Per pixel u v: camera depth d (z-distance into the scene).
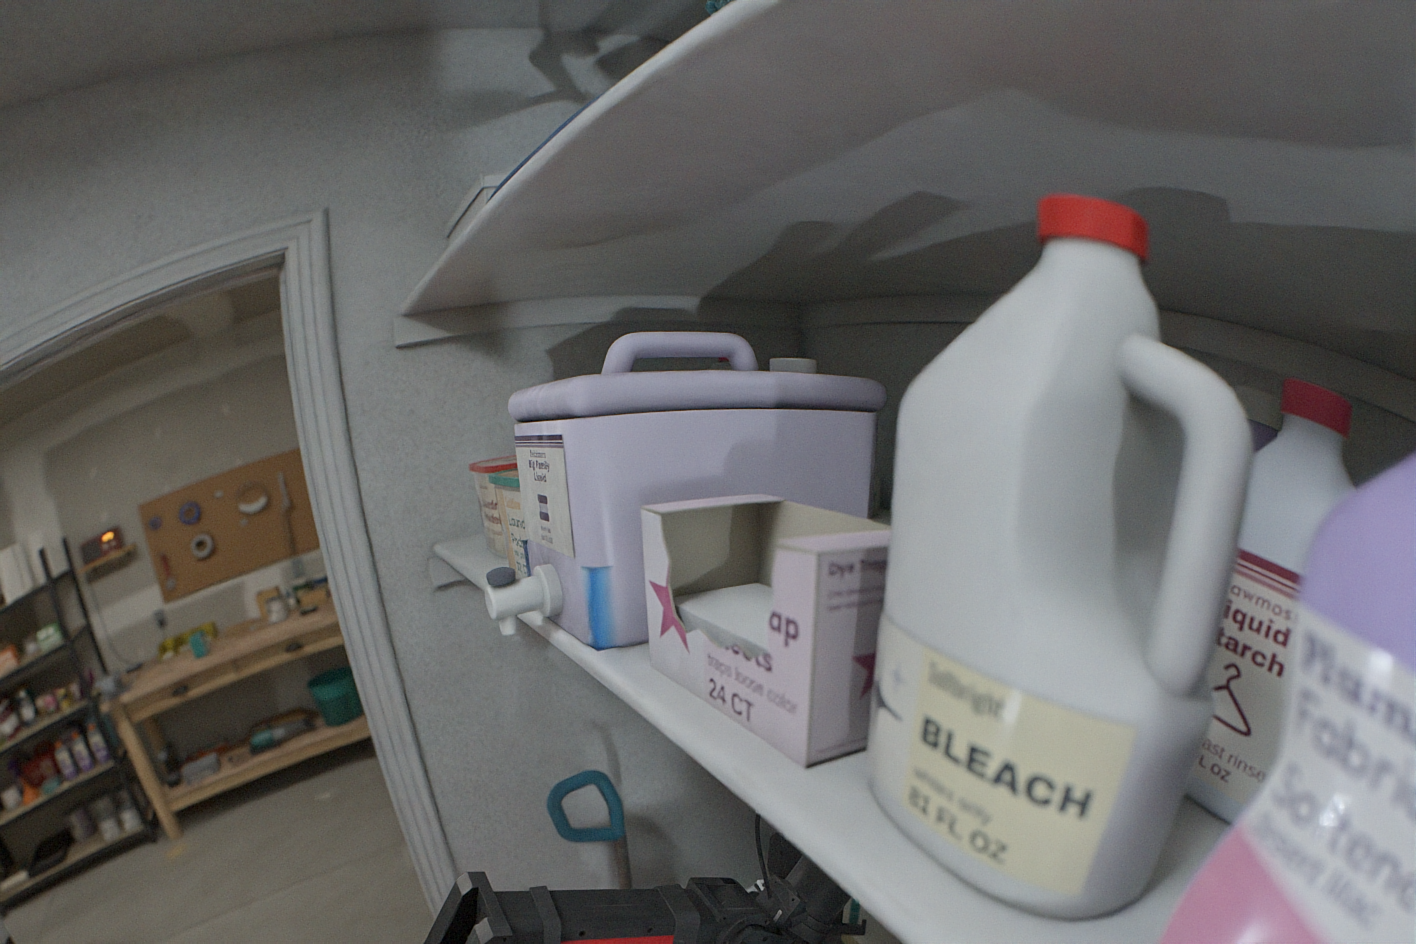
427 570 0.932
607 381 0.355
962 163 0.222
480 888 0.507
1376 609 0.100
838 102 0.164
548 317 0.744
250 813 3.287
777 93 0.159
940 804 0.268
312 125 0.355
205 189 0.350
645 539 0.394
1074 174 0.195
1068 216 0.124
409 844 1.268
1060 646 0.200
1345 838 0.132
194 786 3.077
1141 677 0.199
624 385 0.360
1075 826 0.228
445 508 0.885
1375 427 0.337
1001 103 0.134
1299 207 0.117
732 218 0.395
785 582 0.299
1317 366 0.344
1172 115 0.094
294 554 3.059
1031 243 0.361
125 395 1.941
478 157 0.517
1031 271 0.457
